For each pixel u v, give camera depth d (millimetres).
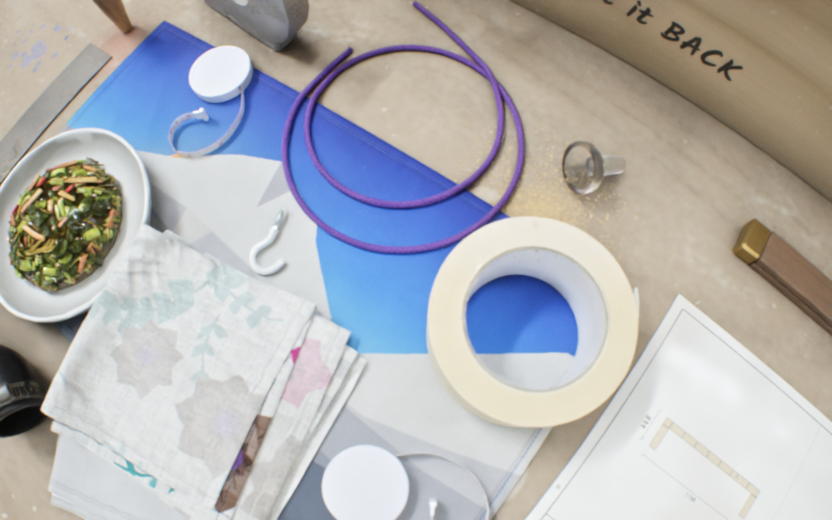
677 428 300
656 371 312
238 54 383
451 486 296
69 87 398
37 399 293
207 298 321
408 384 315
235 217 352
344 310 330
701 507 284
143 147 373
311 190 356
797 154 336
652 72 375
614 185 352
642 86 376
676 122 366
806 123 308
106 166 359
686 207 345
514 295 329
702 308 323
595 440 301
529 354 318
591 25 376
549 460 300
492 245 286
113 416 298
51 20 429
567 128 366
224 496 284
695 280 329
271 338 312
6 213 346
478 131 367
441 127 369
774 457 289
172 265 323
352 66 389
